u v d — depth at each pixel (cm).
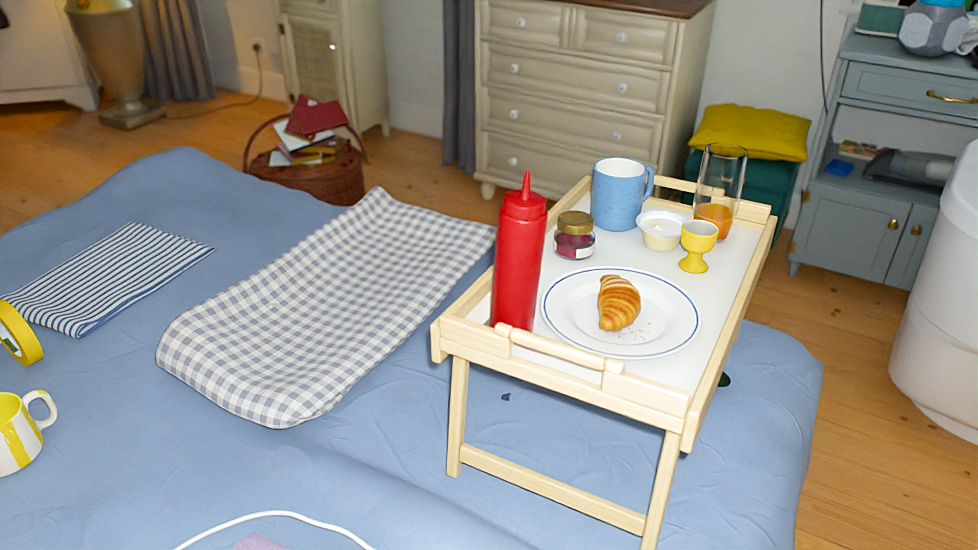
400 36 322.7
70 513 89.5
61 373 112.5
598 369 73.3
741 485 96.8
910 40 191.0
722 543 89.4
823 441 177.0
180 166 174.2
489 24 244.2
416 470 97.3
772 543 93.1
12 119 355.3
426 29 314.0
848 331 214.9
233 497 92.5
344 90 306.4
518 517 90.6
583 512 85.8
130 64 331.4
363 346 114.1
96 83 371.2
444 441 102.0
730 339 81.9
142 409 106.5
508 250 77.1
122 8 316.7
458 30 284.8
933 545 151.6
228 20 371.9
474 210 277.6
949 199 152.0
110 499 91.3
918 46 189.4
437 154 322.2
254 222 155.9
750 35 242.9
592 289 91.9
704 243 94.2
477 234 141.6
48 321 120.8
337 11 287.2
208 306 114.4
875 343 210.1
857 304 226.8
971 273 146.4
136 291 128.7
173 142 331.5
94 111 365.1
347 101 308.5
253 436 102.8
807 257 229.8
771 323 218.0
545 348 75.4
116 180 167.8
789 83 244.3
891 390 192.9
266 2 352.7
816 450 174.5
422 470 97.3
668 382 77.5
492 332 78.6
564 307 87.5
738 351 118.0
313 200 169.5
